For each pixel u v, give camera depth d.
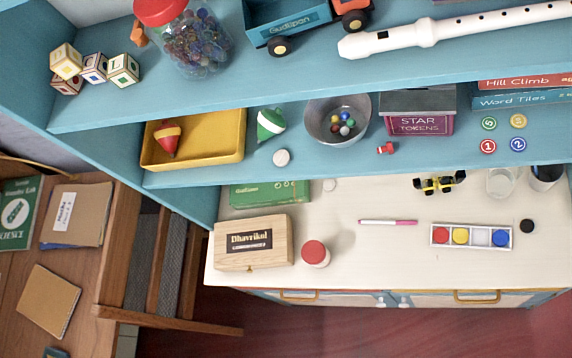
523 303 1.219
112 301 0.990
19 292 1.190
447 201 0.958
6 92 0.572
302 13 0.479
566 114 0.622
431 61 0.454
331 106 0.758
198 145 0.836
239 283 1.057
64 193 1.242
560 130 0.617
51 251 1.203
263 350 1.632
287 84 0.508
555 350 1.297
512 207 0.903
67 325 1.089
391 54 0.475
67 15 0.676
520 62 0.419
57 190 1.258
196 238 1.425
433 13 0.476
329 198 1.059
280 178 0.757
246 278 1.055
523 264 0.854
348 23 0.486
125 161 0.812
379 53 0.480
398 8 0.495
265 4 0.539
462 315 1.440
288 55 0.524
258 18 0.534
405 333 1.484
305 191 1.037
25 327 1.136
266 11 0.534
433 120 0.635
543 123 0.630
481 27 0.427
